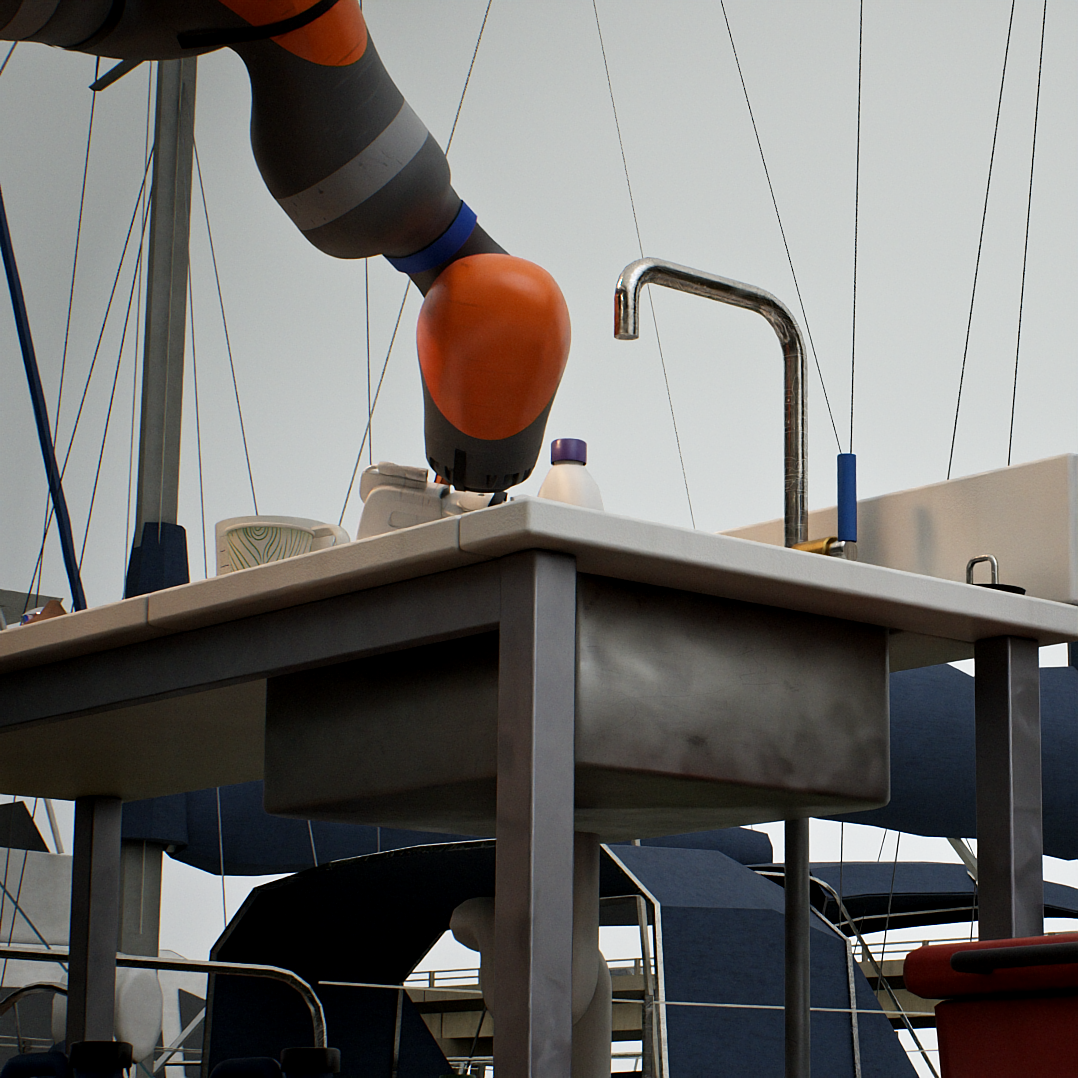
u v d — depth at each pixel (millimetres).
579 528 2088
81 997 3360
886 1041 7900
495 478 2574
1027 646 2470
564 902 2073
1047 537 2502
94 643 2450
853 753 2376
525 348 2505
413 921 8989
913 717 9317
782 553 2232
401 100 2453
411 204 2447
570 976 2068
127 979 7195
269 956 8821
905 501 2623
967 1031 2123
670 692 2241
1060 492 2498
